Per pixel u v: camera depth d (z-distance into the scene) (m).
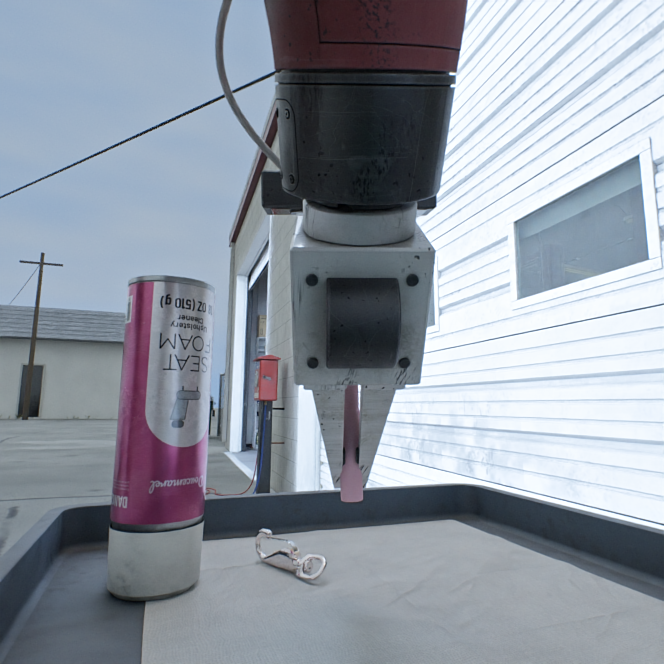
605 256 10.504
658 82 1.398
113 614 0.294
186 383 0.337
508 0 2.105
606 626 0.283
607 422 1.499
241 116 0.265
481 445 2.097
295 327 0.243
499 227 2.066
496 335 2.042
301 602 0.310
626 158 1.480
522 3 2.007
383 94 0.185
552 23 1.830
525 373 1.859
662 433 1.325
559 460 1.676
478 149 2.250
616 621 0.290
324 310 0.239
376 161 0.197
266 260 8.019
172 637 0.264
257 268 9.109
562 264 7.473
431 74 0.189
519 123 1.986
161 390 0.329
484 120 2.224
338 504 0.516
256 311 10.685
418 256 0.227
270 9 0.190
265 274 10.875
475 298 2.231
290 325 4.882
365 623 0.284
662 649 0.257
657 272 1.366
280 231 5.690
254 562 0.392
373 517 0.529
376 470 3.152
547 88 1.835
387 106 0.187
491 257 2.107
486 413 2.077
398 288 0.226
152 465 0.321
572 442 1.641
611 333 1.500
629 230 8.961
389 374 0.258
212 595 0.323
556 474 1.680
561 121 1.756
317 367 0.255
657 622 0.289
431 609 0.303
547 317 1.765
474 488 0.565
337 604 0.310
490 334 2.082
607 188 1.607
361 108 0.187
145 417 0.325
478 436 2.134
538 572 0.373
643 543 0.369
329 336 0.221
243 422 9.593
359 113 0.188
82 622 0.283
